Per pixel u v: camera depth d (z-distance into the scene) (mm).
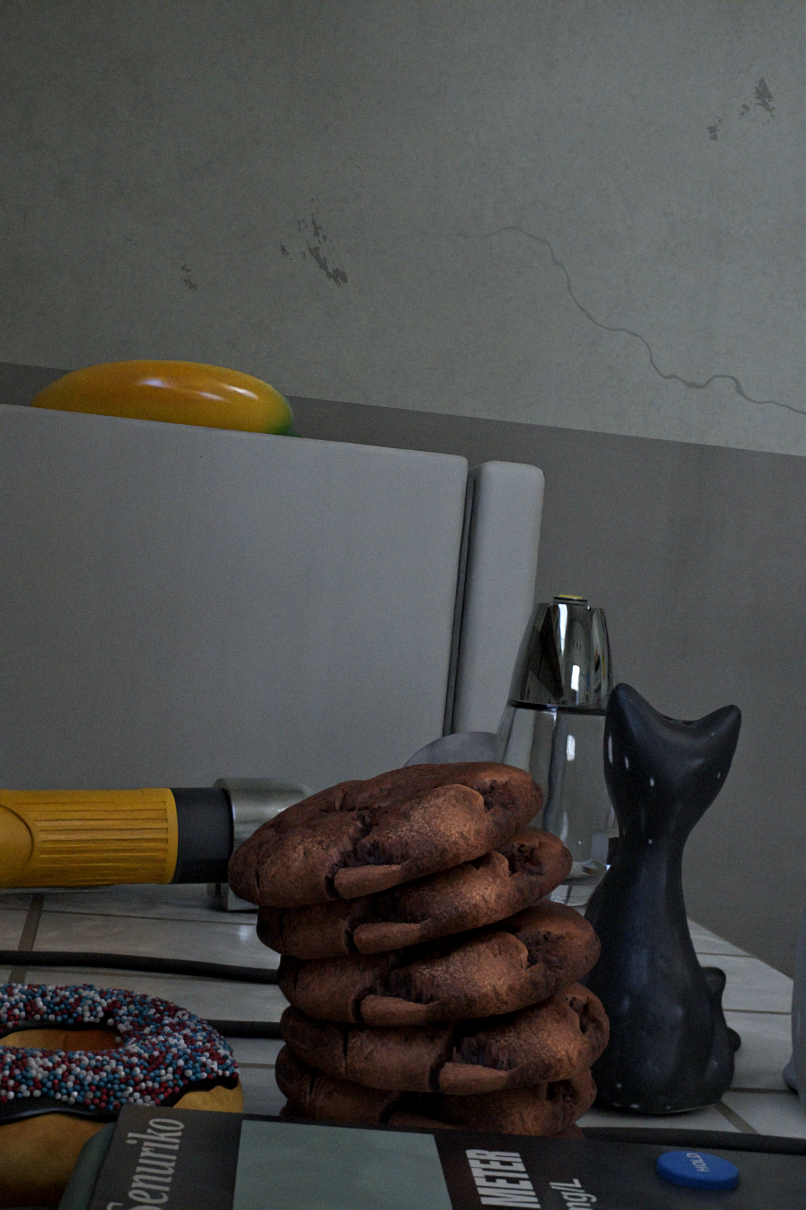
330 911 362
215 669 969
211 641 969
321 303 1570
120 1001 378
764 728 1647
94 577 957
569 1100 374
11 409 950
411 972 356
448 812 357
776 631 1648
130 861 658
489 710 997
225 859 672
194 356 1551
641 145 1620
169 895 700
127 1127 296
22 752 952
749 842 1645
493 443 1599
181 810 667
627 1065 437
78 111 1531
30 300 1526
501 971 352
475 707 996
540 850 374
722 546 1638
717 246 1634
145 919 644
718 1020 452
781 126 1643
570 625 768
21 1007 375
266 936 375
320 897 354
